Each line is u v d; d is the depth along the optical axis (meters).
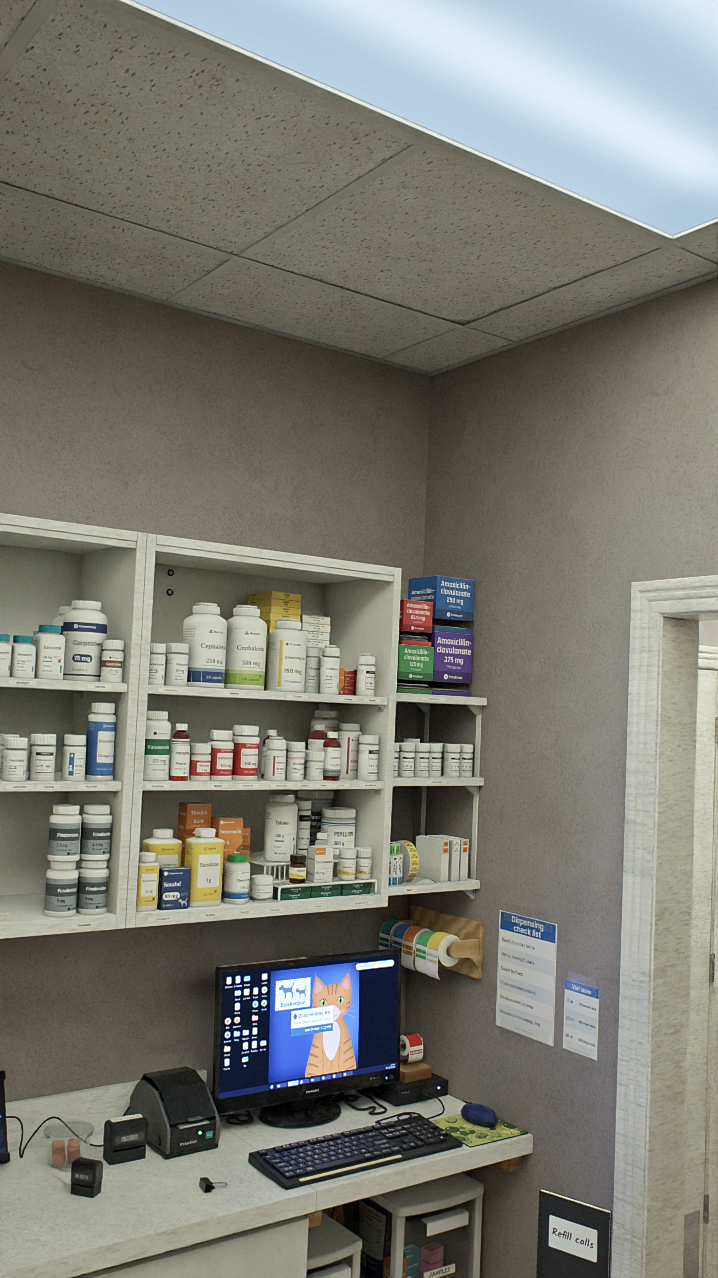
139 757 2.185
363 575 2.516
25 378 2.375
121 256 2.312
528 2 1.437
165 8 1.482
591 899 2.431
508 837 2.656
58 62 1.616
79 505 2.438
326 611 2.785
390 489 2.939
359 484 2.880
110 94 1.694
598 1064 2.383
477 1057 2.691
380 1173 2.273
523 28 1.491
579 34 1.499
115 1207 2.068
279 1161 2.251
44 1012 2.367
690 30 1.480
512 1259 2.549
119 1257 1.938
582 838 2.465
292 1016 2.523
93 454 2.460
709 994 3.694
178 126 1.779
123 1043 2.469
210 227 2.152
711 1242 3.652
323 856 2.453
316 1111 2.557
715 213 2.005
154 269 2.374
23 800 2.342
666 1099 2.297
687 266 2.244
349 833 2.570
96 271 2.398
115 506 2.487
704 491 2.262
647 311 2.418
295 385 2.773
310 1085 2.536
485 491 2.812
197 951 2.580
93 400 2.463
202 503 2.614
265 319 2.648
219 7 1.475
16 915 2.104
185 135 1.806
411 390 2.988
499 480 2.772
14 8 1.494
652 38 1.501
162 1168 2.250
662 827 2.309
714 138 1.750
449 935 2.660
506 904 2.646
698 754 3.689
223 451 2.650
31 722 2.356
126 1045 2.473
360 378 2.890
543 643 2.606
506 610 2.718
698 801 3.683
